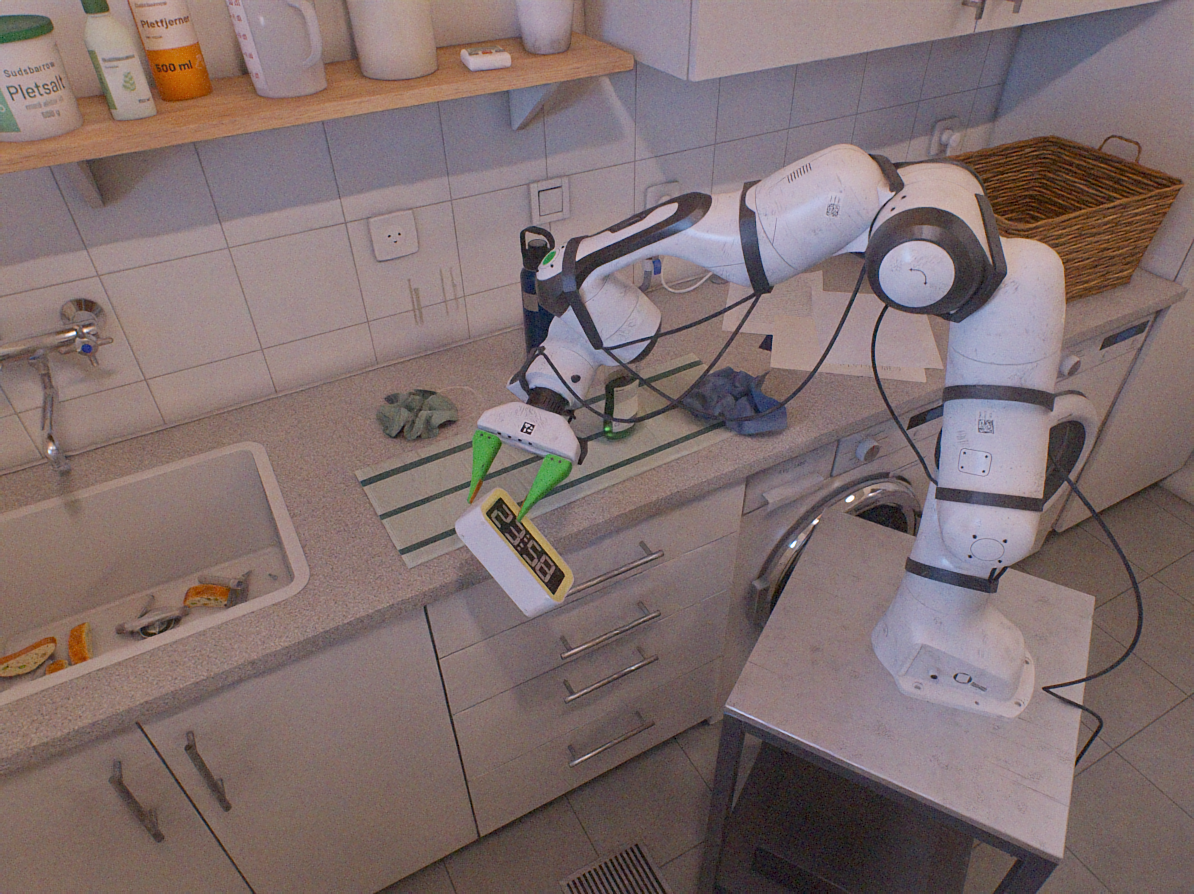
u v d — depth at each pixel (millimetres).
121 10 1111
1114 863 1718
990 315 810
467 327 1673
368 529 1256
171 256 1319
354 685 1226
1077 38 1857
